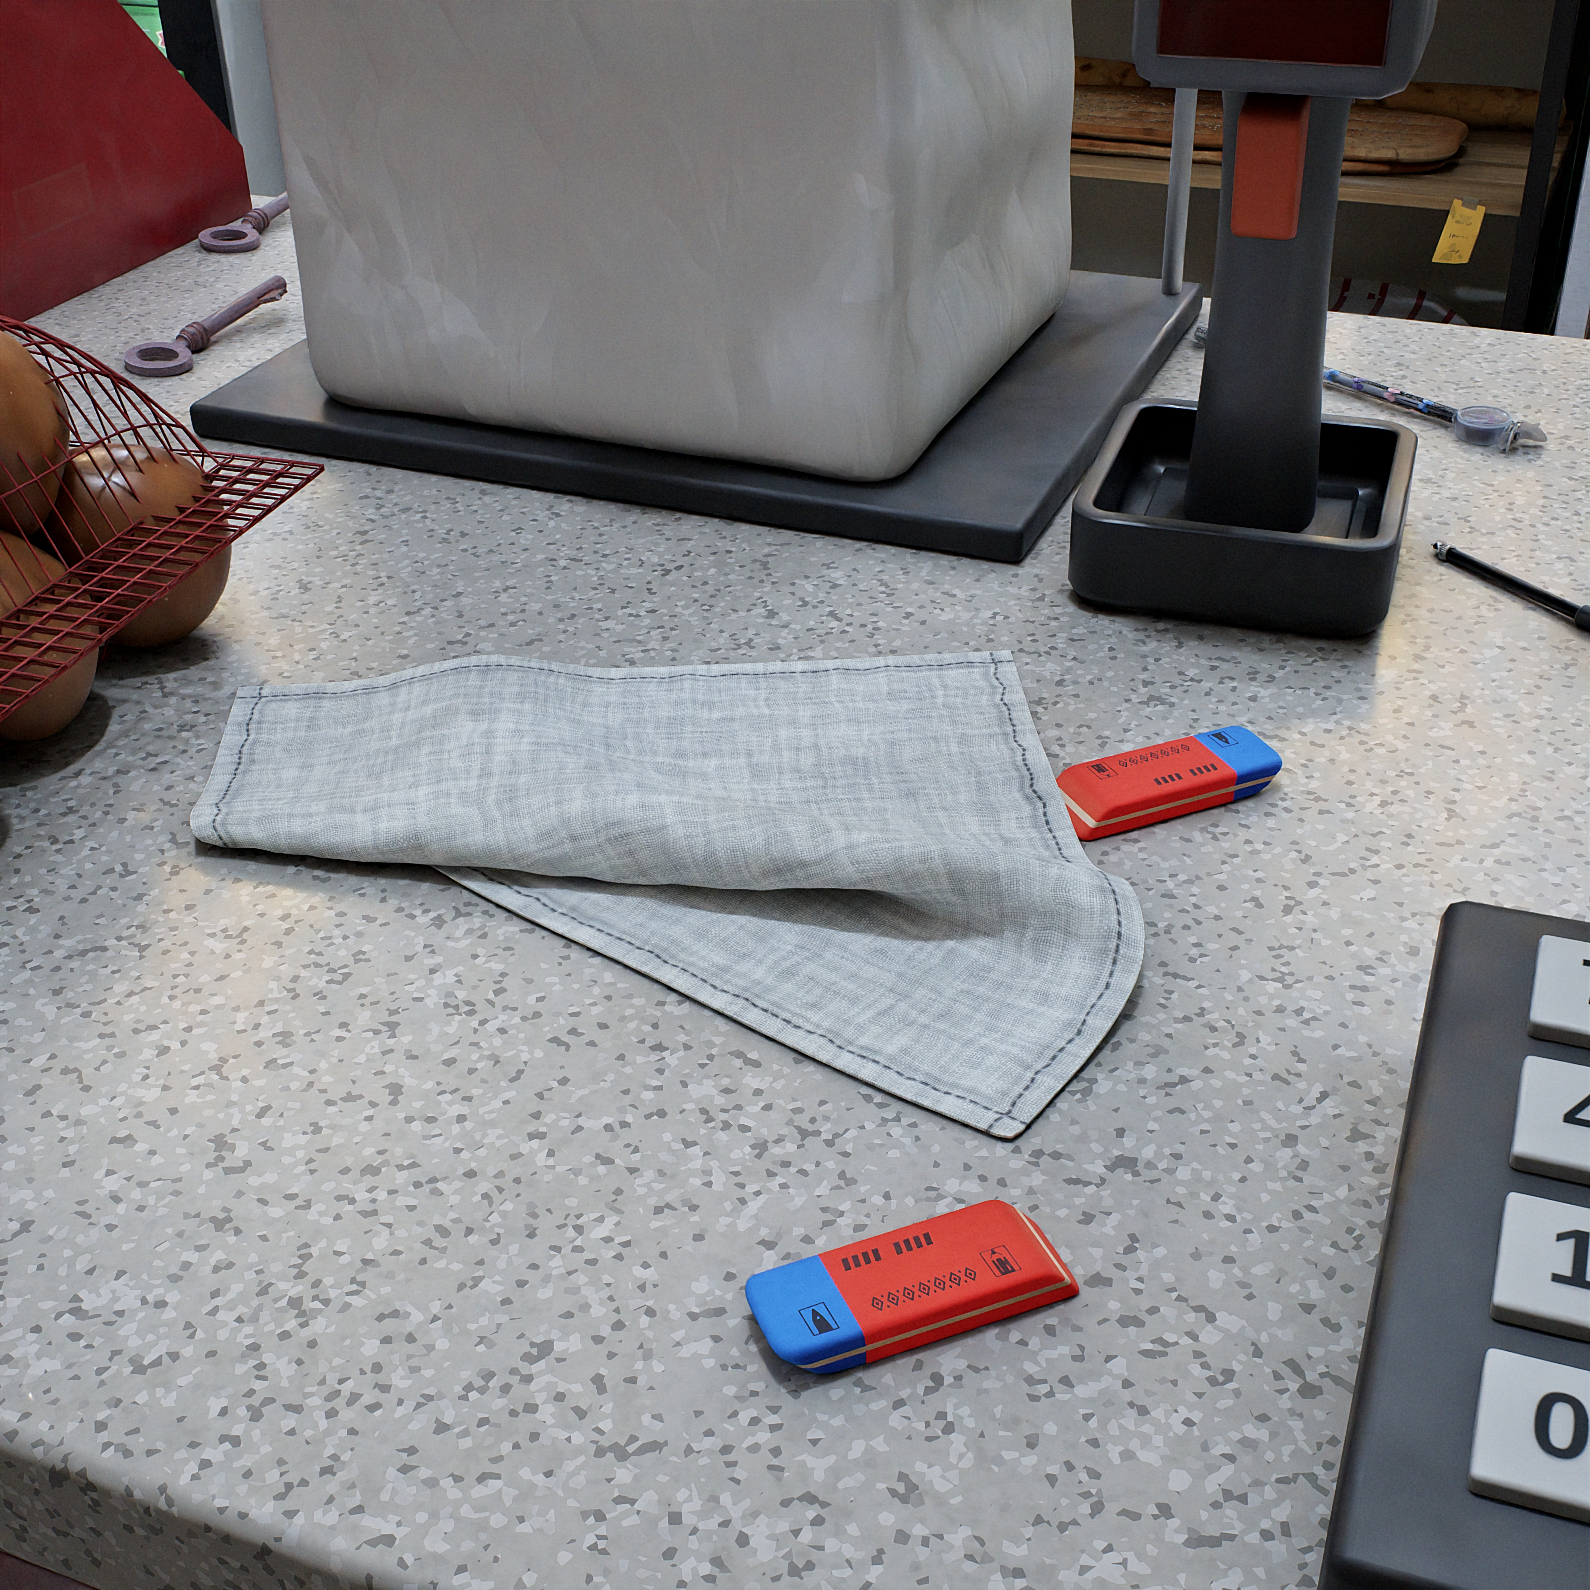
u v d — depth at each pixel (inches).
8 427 20.19
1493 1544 11.62
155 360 30.67
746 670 22.04
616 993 17.45
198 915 18.54
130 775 20.62
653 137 24.28
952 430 26.51
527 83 24.57
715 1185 15.44
